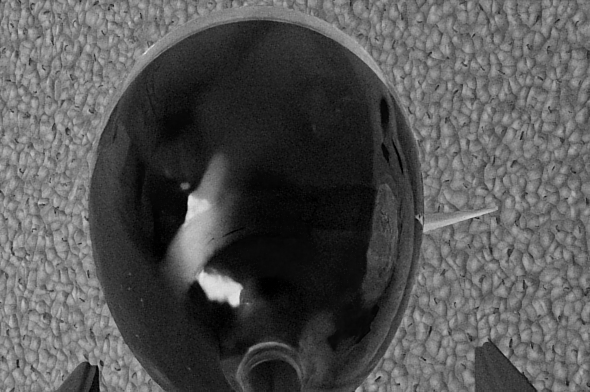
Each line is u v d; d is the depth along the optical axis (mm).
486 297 568
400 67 597
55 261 644
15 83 668
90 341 631
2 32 675
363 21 607
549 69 573
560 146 567
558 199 563
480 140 579
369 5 607
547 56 574
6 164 662
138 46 646
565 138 566
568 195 562
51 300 641
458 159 581
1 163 663
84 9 660
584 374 548
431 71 592
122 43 649
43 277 645
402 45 598
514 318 562
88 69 654
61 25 663
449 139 584
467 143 581
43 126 658
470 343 567
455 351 569
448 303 573
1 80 671
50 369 636
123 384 621
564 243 560
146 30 646
